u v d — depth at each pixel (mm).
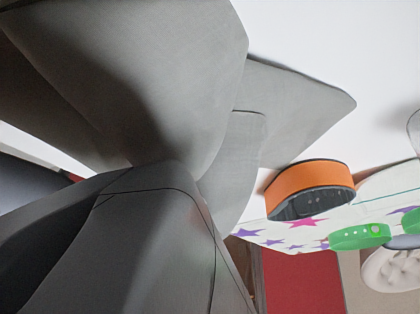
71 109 132
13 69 108
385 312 1653
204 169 112
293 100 136
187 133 109
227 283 69
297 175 209
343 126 177
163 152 115
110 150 150
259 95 127
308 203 259
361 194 265
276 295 1671
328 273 1860
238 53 102
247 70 121
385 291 1360
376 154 209
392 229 405
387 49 124
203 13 87
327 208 245
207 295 54
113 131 109
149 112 104
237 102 127
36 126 131
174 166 86
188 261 50
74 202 73
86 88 94
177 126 108
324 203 249
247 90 124
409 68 134
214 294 58
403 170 218
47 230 67
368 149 202
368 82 144
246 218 323
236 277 84
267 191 247
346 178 207
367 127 179
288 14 110
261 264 1755
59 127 136
